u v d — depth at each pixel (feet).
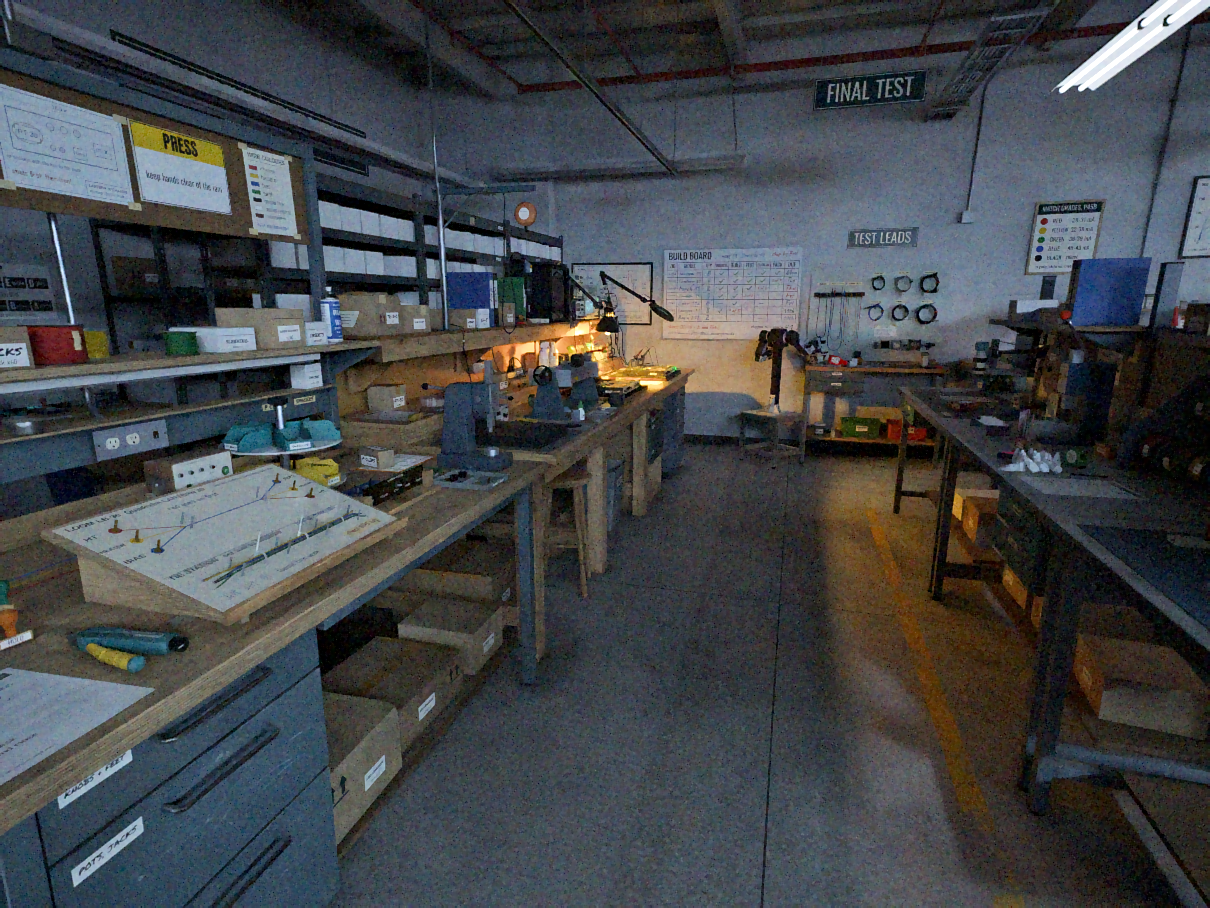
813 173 20.679
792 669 9.070
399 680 6.912
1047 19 17.971
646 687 8.629
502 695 8.452
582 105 22.082
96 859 3.205
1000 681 8.845
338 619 4.752
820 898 5.640
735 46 17.836
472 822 6.420
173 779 3.566
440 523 5.831
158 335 14.339
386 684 6.842
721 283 22.091
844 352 21.494
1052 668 6.247
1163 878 5.922
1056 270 19.524
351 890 5.710
